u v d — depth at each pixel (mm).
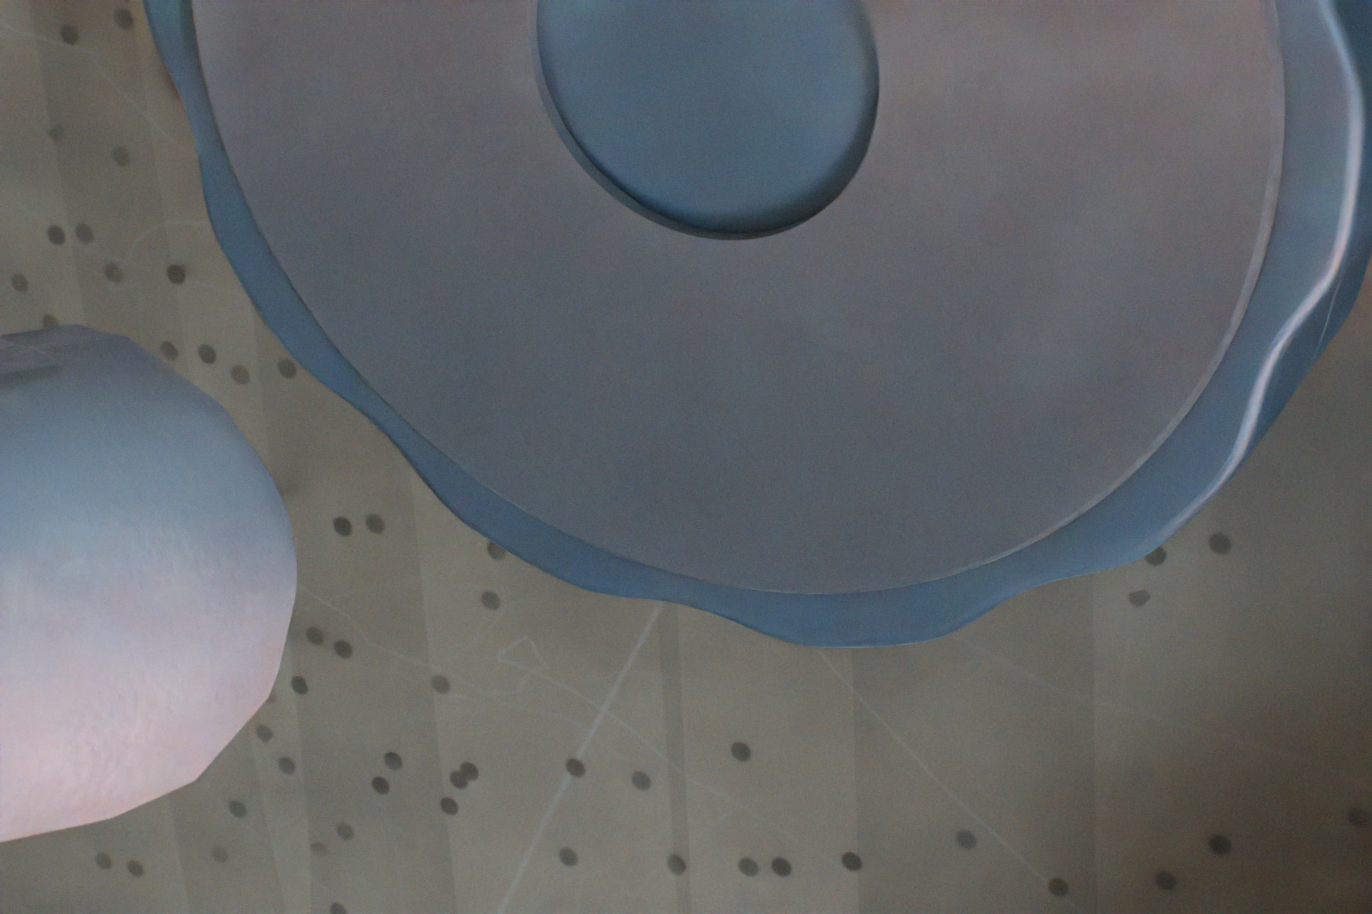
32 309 261
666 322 211
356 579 259
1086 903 246
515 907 266
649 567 219
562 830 261
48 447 107
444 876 267
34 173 256
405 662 260
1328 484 226
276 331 223
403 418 221
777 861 254
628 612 251
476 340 217
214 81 216
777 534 214
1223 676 234
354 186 216
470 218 213
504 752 260
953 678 243
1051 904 247
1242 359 198
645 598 221
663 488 215
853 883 253
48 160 255
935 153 200
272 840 272
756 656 248
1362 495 225
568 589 252
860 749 248
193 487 108
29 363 110
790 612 217
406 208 215
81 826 279
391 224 216
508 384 217
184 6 216
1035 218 199
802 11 200
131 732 108
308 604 262
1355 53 190
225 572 108
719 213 208
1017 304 201
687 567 217
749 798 253
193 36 217
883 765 248
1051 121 196
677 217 209
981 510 207
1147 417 201
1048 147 197
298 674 265
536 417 217
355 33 211
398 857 268
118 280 256
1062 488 205
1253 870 239
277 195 218
